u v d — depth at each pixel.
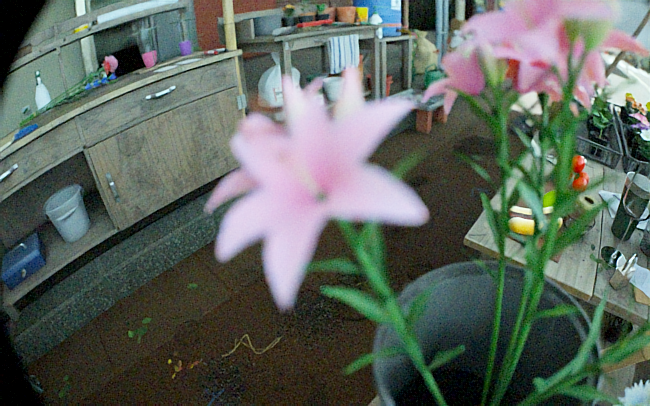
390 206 0.131
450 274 0.332
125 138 1.027
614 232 0.595
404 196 0.129
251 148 0.167
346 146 0.152
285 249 0.137
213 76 1.250
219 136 1.381
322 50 2.313
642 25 1.271
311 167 0.165
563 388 0.197
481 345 0.383
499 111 0.265
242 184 0.189
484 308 0.352
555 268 0.538
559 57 0.199
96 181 0.992
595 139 0.911
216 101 1.299
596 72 0.188
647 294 0.430
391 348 0.235
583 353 0.194
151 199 1.212
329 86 1.980
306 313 1.115
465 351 0.400
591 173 0.844
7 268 0.755
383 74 2.359
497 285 0.307
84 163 1.308
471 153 2.115
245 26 1.481
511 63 0.255
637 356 0.329
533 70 0.209
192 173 1.337
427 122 2.354
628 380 0.586
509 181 0.806
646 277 0.463
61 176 1.210
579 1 0.101
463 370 0.423
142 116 1.069
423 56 3.331
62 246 1.020
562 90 0.161
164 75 1.045
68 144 0.844
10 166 0.653
